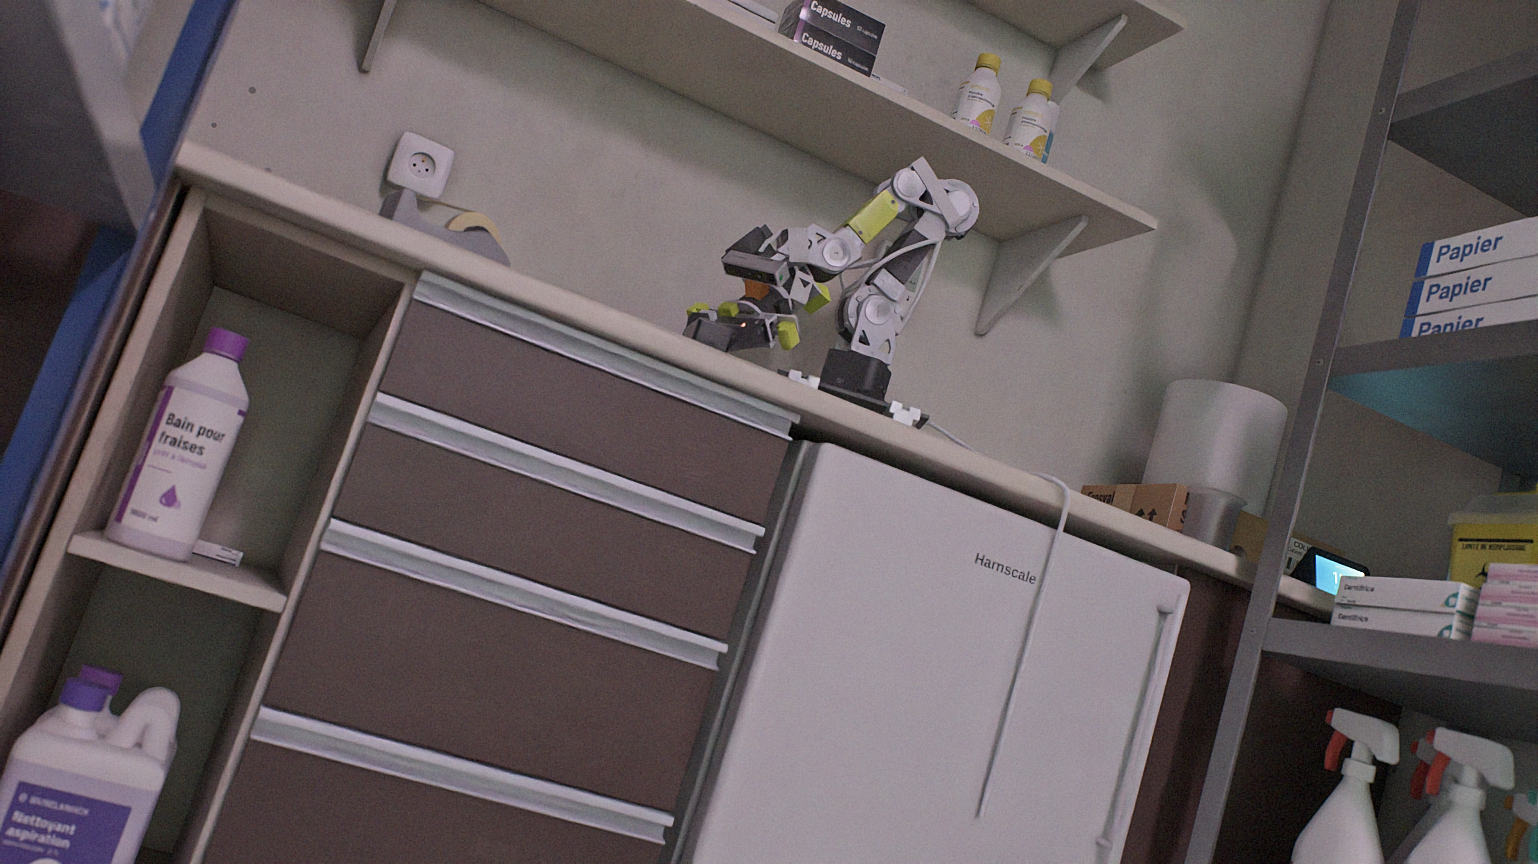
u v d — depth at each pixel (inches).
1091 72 95.04
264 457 73.49
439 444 55.36
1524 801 57.55
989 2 90.54
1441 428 68.40
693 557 59.37
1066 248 88.80
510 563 56.42
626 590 58.19
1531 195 71.14
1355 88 96.91
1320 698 71.80
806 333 86.06
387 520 54.69
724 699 60.63
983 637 62.68
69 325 46.56
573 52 81.35
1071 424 93.02
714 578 59.67
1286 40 101.65
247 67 74.52
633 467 58.57
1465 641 53.76
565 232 80.63
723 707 60.56
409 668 54.73
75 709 53.10
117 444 55.24
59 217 50.90
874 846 60.15
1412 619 58.67
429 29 78.26
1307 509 86.65
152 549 54.08
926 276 71.47
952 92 90.84
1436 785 56.28
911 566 61.50
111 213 44.36
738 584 60.07
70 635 66.90
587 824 56.84
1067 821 63.86
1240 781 69.63
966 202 72.51
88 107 31.76
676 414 59.40
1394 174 90.12
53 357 46.34
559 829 56.63
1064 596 64.40
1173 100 97.53
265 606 53.99
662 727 58.48
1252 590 65.62
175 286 54.37
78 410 50.82
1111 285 94.78
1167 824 67.85
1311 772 71.34
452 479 55.72
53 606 54.47
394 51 77.48
